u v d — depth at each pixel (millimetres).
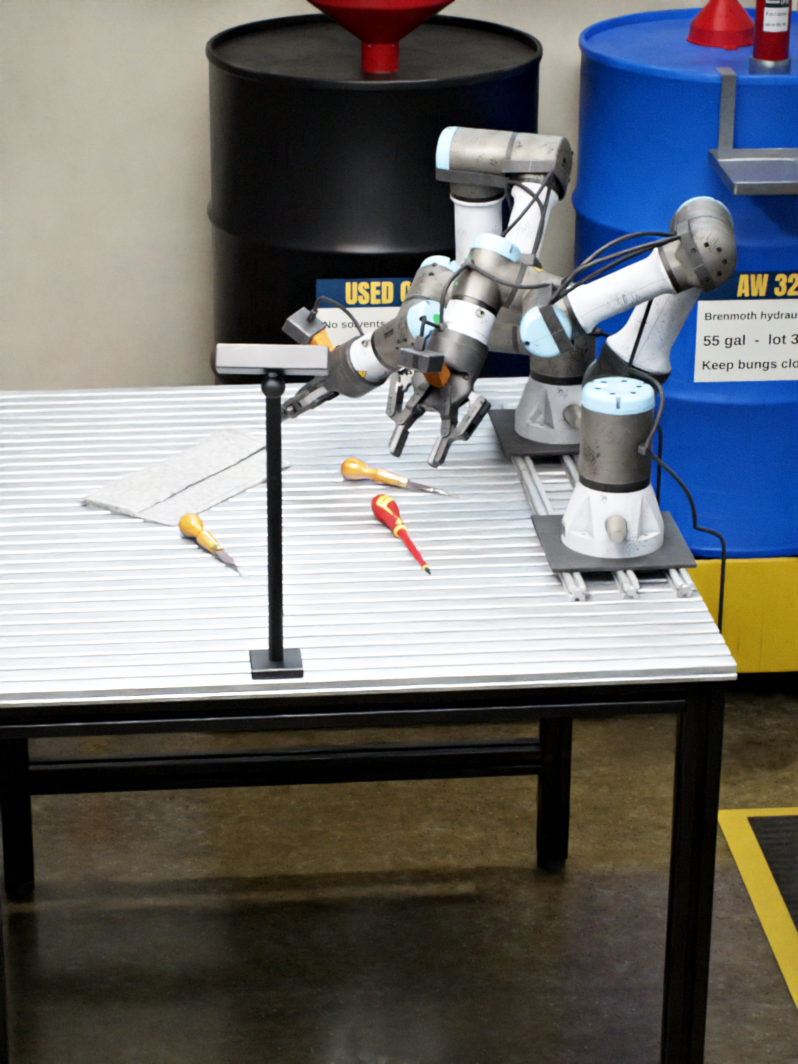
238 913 4295
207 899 4335
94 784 4285
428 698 3172
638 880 4399
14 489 3701
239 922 4269
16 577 3416
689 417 4793
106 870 4421
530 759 4345
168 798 4653
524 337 3362
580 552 3432
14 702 3112
